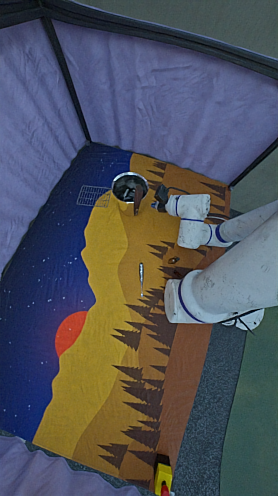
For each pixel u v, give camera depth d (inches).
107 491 15.53
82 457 16.76
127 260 26.86
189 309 12.07
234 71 14.54
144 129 28.72
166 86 19.36
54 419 18.04
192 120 23.46
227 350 51.73
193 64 15.43
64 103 23.66
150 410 19.61
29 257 25.55
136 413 19.34
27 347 21.00
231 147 25.18
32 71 15.70
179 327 23.94
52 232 27.39
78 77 20.94
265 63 12.10
